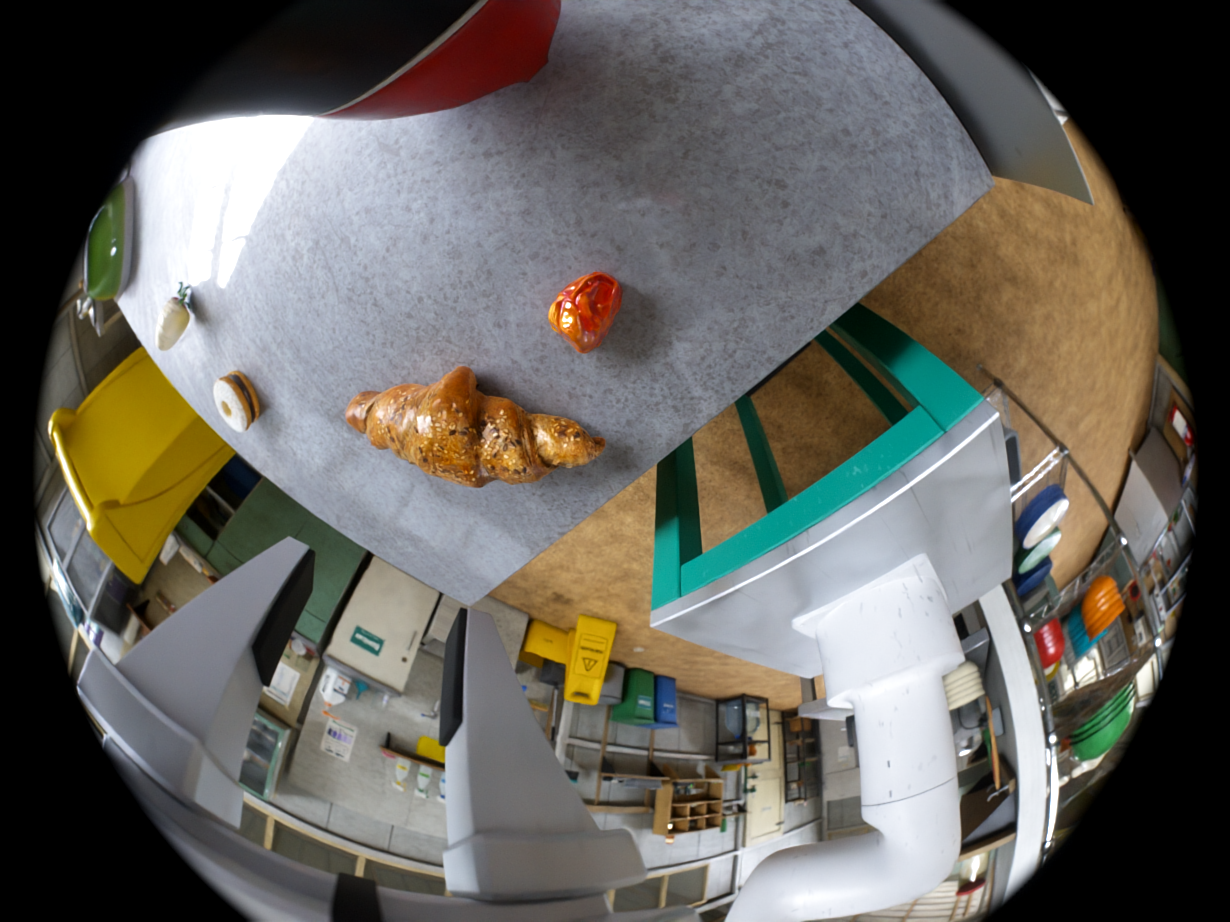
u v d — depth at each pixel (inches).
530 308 6.30
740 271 5.42
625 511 61.91
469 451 6.72
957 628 39.73
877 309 33.47
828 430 46.35
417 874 57.13
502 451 6.87
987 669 29.98
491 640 2.93
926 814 3.45
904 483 6.39
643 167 4.37
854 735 29.65
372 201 4.63
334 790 44.65
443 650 89.20
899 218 3.97
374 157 3.95
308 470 10.41
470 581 13.78
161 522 28.51
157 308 4.88
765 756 143.22
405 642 70.35
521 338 6.74
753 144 3.80
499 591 88.27
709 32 2.29
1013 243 19.38
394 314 6.43
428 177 4.44
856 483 7.69
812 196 4.21
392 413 6.61
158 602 32.09
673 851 85.86
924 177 3.18
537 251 5.53
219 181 2.78
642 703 109.18
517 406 7.32
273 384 7.82
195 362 7.10
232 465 58.46
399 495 10.55
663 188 4.60
